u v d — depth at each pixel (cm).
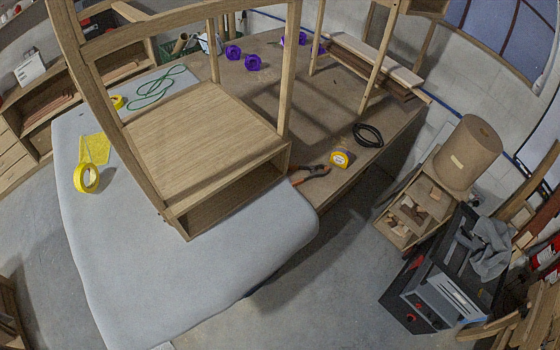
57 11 17.1
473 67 99.2
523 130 85.5
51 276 125.4
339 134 99.9
